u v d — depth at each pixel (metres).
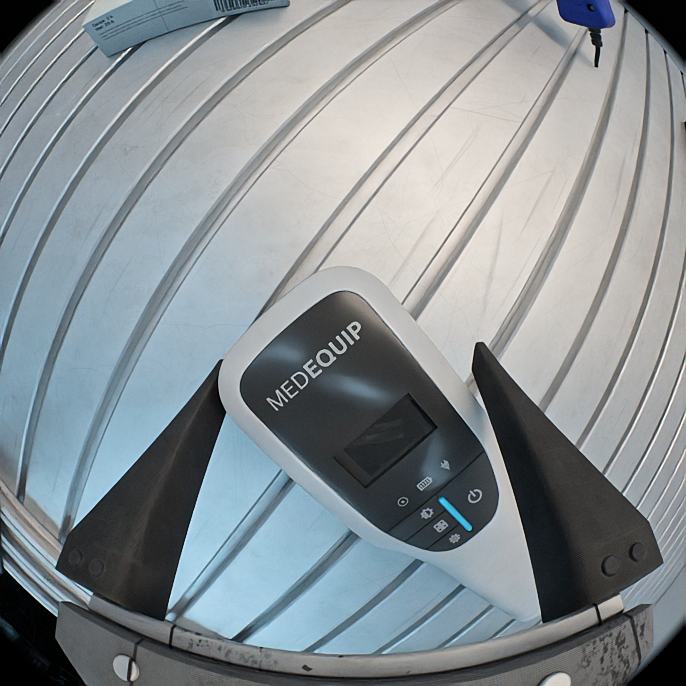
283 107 0.141
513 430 0.079
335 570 0.166
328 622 0.170
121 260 0.141
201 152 0.140
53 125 0.125
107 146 0.133
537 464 0.065
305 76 0.140
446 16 0.140
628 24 0.146
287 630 0.169
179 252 0.144
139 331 0.151
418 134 0.159
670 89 0.163
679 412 0.185
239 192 0.155
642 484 0.187
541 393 0.166
